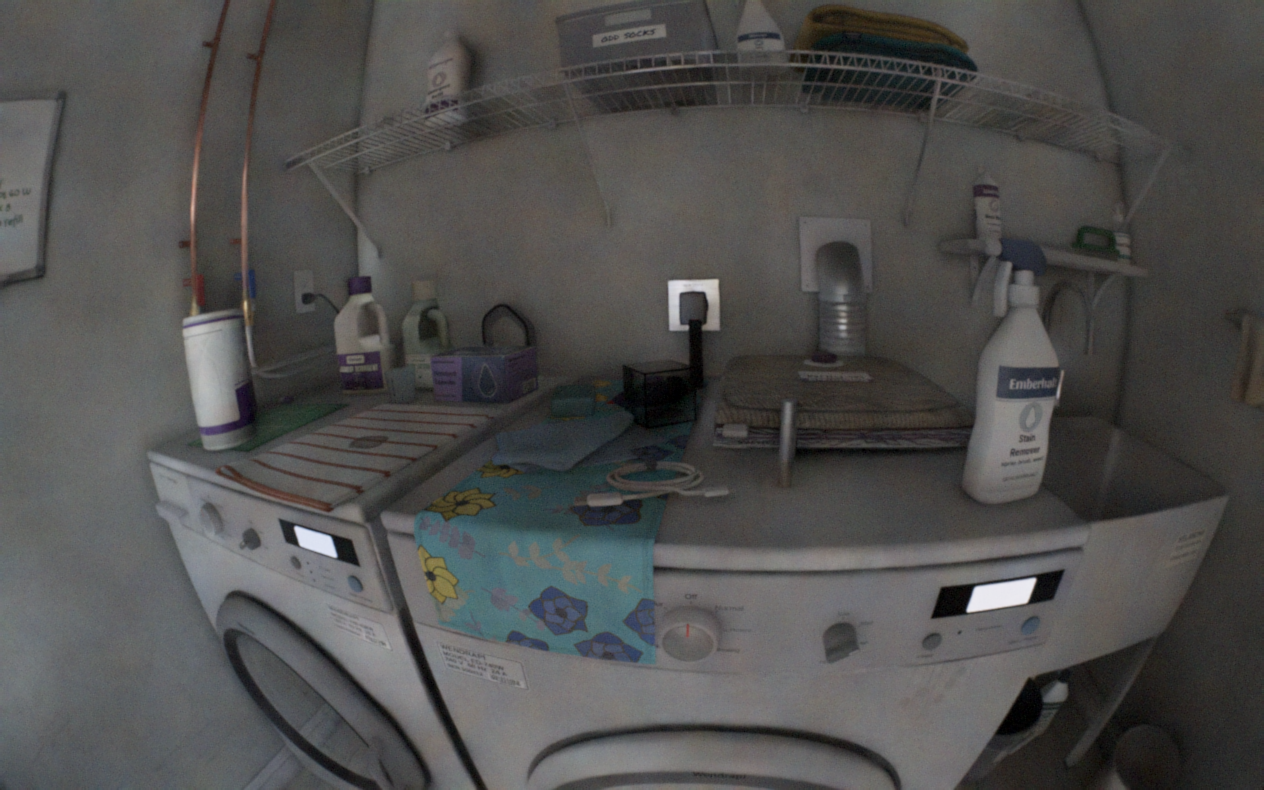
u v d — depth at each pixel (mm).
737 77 943
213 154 686
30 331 311
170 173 584
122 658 427
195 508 549
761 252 1037
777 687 378
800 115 936
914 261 959
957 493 392
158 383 633
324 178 973
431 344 962
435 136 1125
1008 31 714
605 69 765
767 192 1001
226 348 577
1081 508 835
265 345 940
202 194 686
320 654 527
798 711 381
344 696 507
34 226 278
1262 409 287
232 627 540
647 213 1070
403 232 1210
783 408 436
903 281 977
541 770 448
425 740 536
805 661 361
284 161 911
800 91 920
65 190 333
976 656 331
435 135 1023
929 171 896
